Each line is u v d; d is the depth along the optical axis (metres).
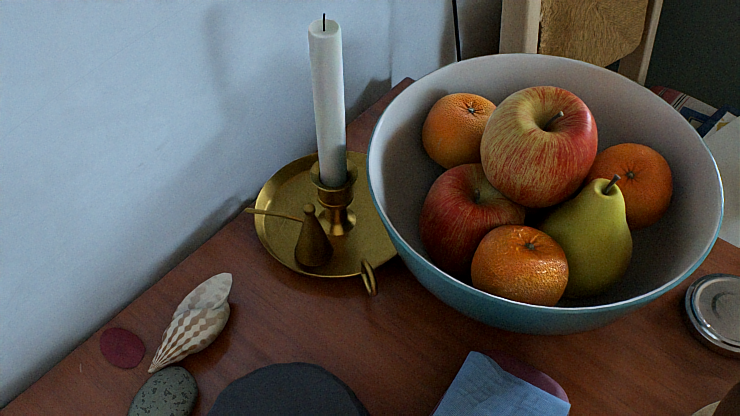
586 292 0.478
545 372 0.490
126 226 0.508
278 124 0.594
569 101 0.454
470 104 0.527
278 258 0.548
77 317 0.516
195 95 0.497
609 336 0.508
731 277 0.527
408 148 0.551
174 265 0.578
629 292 0.491
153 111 0.473
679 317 0.518
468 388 0.419
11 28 0.364
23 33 0.371
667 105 0.517
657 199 0.487
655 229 0.520
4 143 0.395
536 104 0.455
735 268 0.546
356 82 0.659
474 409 0.417
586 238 0.458
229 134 0.549
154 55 0.449
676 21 1.074
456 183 0.492
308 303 0.528
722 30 1.036
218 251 0.559
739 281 0.525
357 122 0.653
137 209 0.509
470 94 0.536
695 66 1.098
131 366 0.494
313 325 0.516
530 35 0.703
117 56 0.427
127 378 0.490
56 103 0.409
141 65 0.445
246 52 0.517
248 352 0.502
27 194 0.425
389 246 0.559
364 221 0.575
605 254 0.460
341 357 0.499
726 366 0.492
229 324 0.517
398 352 0.501
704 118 0.988
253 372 0.463
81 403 0.478
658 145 0.528
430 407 0.475
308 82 0.598
